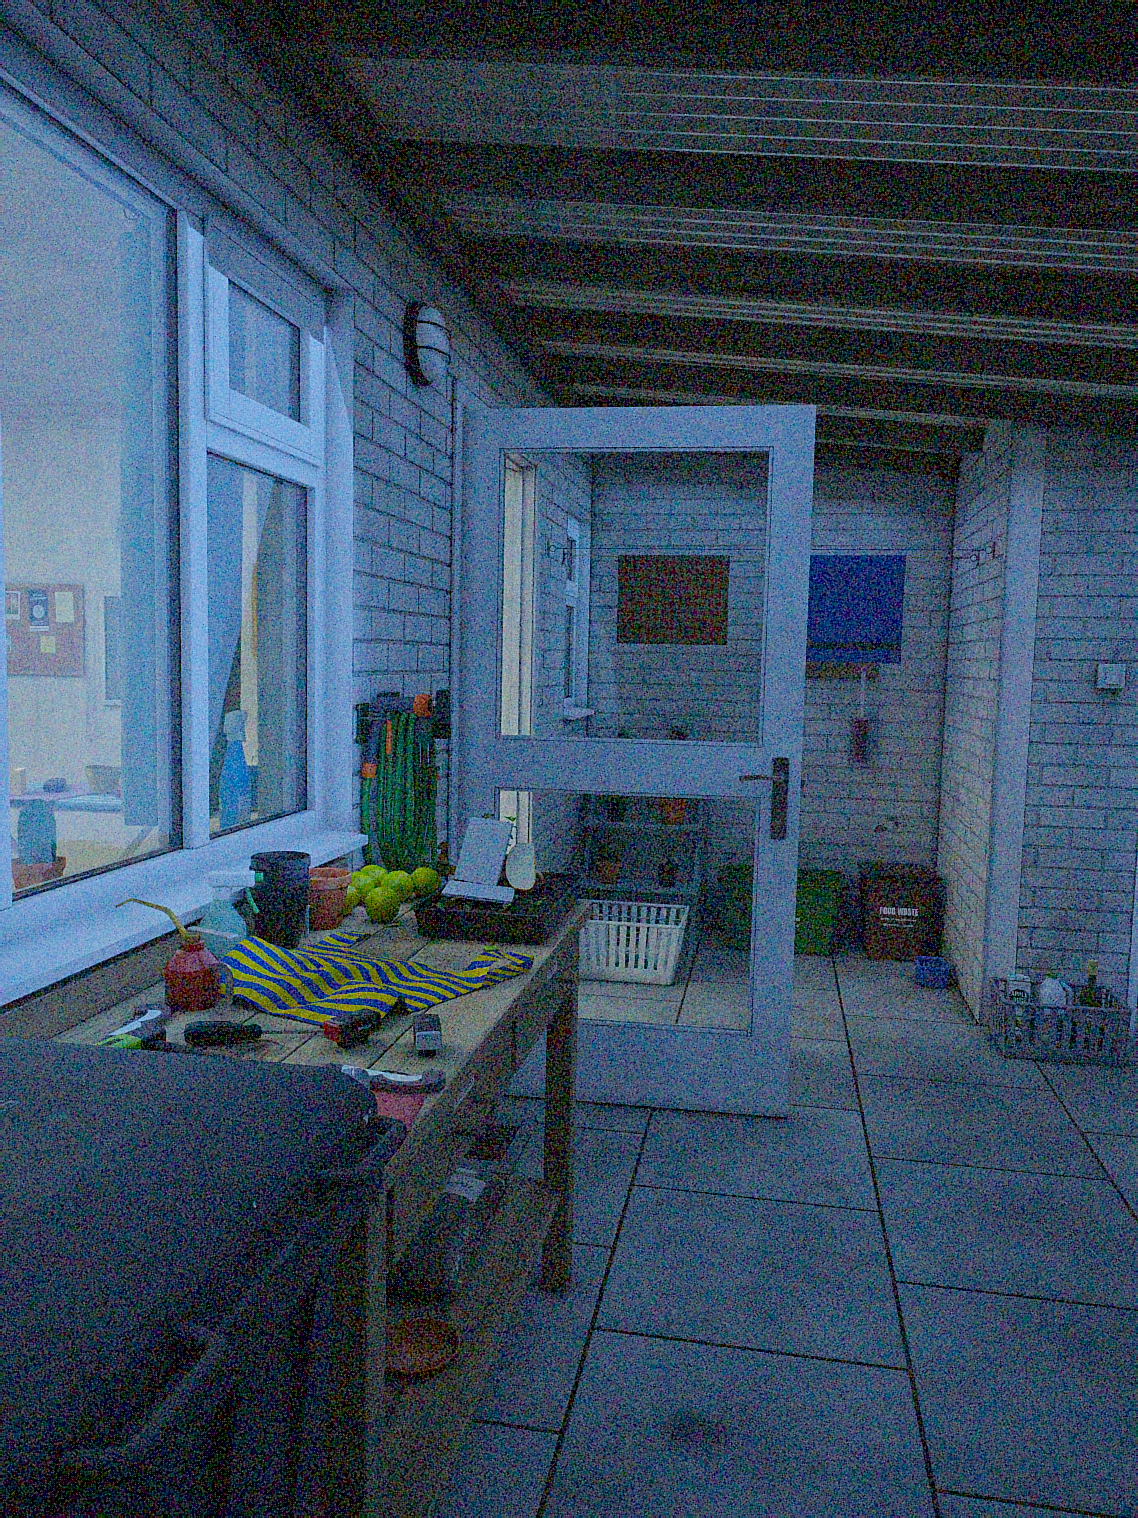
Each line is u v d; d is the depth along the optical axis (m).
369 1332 1.115
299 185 2.082
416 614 2.861
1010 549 3.917
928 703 5.185
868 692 5.231
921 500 5.114
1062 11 1.648
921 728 5.199
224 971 1.524
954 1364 2.089
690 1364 2.072
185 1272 0.615
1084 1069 3.645
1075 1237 2.566
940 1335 2.179
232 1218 0.673
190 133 1.701
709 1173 2.846
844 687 5.249
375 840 2.614
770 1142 3.038
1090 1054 3.682
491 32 1.804
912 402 3.878
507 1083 1.654
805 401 3.956
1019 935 4.023
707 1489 1.760
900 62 1.701
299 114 2.071
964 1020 4.121
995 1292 2.336
